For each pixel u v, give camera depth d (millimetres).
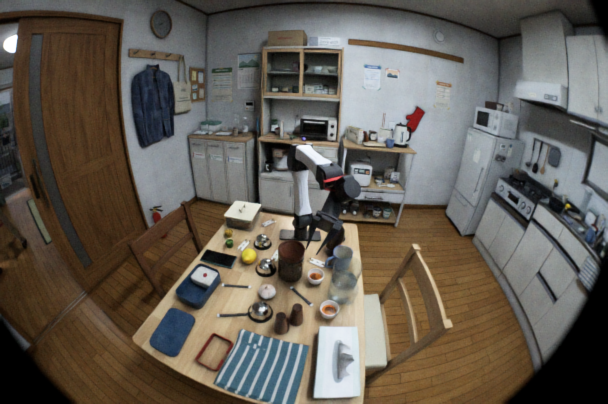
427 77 1846
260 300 570
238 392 239
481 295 834
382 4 1697
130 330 665
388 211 1957
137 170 1474
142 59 1375
